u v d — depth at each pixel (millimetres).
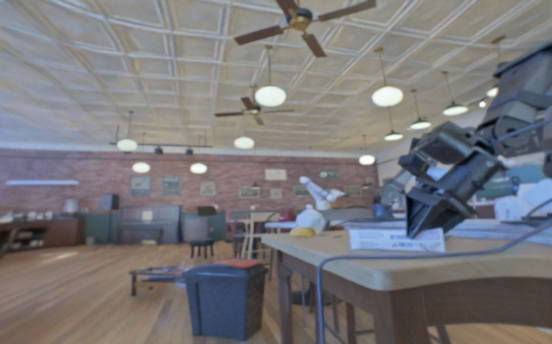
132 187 7992
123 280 2938
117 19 3069
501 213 762
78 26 3222
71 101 5034
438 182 456
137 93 4859
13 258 5707
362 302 432
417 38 3512
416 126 4978
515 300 401
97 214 7557
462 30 3418
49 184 7364
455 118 6732
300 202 9238
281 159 9421
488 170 426
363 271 335
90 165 7832
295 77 4517
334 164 9908
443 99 5533
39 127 6426
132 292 2334
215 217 8405
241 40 2676
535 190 859
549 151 505
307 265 677
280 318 874
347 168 10007
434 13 3100
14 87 4644
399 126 7287
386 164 9851
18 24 3356
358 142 8777
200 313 1537
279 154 9429
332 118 6517
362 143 8949
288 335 854
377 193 1031
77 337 1693
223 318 1489
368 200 9925
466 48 3774
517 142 447
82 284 2846
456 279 329
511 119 456
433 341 1396
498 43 3657
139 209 7556
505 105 471
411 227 437
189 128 6927
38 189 7360
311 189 4629
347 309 1003
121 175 8003
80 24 3195
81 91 4681
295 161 9541
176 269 2494
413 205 475
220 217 8443
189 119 6308
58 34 3369
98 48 3528
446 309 371
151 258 4668
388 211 965
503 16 3321
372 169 10273
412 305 345
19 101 5131
